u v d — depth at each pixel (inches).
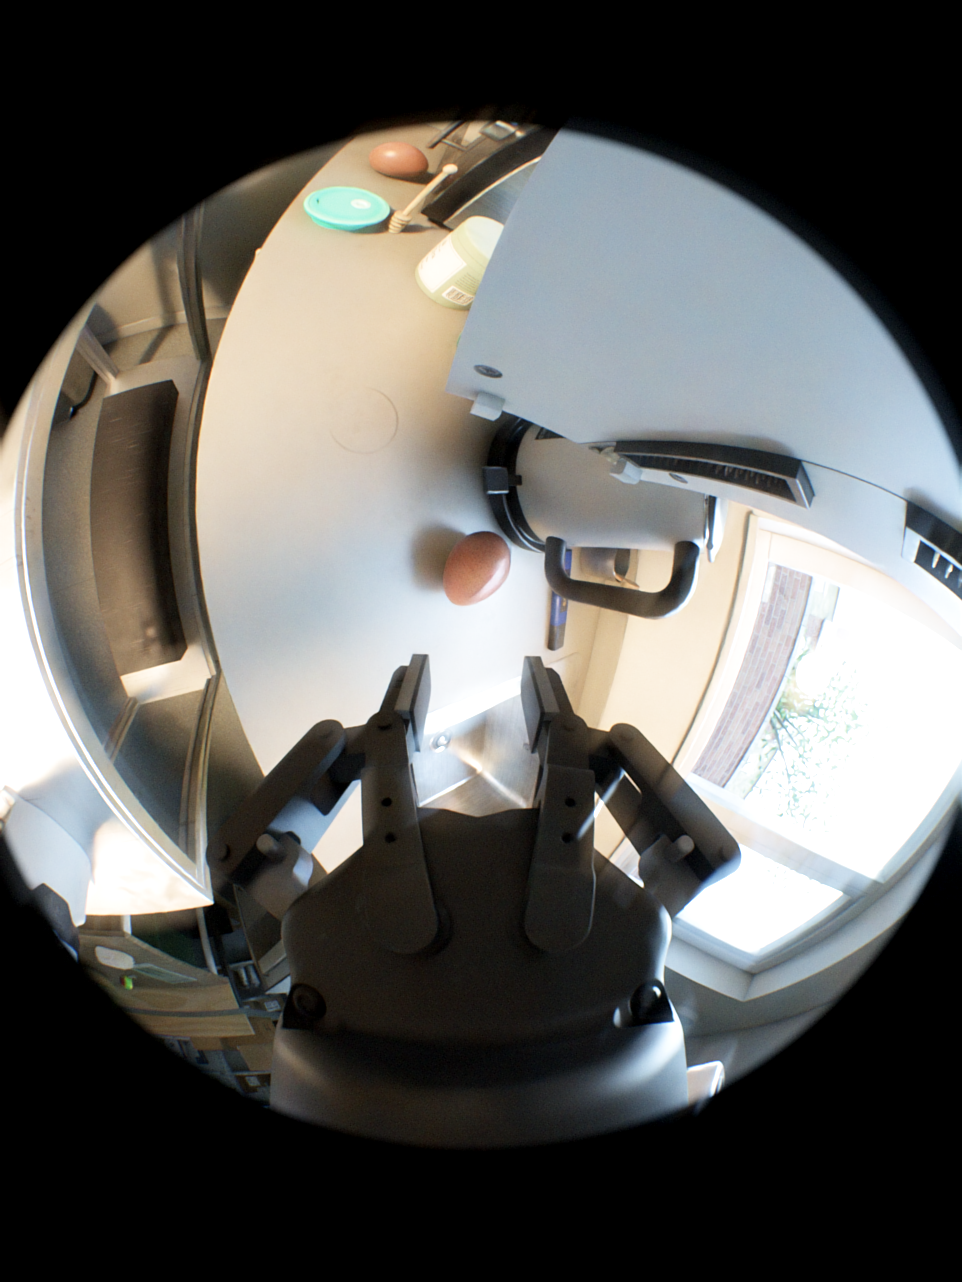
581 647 20.88
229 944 33.20
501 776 27.09
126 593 14.50
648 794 2.43
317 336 4.75
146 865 4.26
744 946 11.14
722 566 13.61
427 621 11.34
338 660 9.36
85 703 14.14
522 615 15.06
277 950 15.79
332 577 8.38
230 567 6.13
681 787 2.33
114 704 18.62
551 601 16.28
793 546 11.65
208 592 5.85
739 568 12.70
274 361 4.43
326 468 7.02
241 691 7.24
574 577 17.31
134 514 12.97
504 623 14.33
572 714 3.45
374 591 9.50
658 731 19.10
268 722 8.11
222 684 32.01
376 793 2.22
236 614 6.63
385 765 2.70
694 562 7.32
